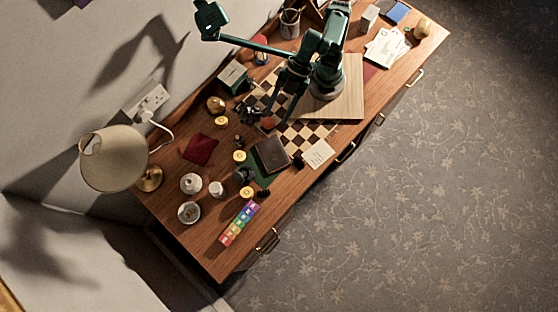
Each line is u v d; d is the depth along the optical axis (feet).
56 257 2.934
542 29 7.354
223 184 4.196
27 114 2.719
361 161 6.686
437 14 7.589
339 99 4.388
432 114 6.892
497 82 7.025
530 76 7.030
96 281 3.184
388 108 5.697
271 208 4.076
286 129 4.364
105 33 2.803
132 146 3.279
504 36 7.347
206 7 3.019
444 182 6.478
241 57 4.598
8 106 2.528
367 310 5.906
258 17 4.387
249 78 4.437
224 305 5.815
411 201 6.408
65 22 2.446
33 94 2.641
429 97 7.004
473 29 7.433
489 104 6.890
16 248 2.532
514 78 7.034
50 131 3.041
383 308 5.900
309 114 4.350
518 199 6.299
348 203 6.459
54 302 2.389
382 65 4.545
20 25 2.199
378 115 5.296
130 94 3.545
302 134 4.332
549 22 7.396
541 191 6.314
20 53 2.328
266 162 4.207
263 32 4.601
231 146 4.338
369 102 4.411
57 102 2.890
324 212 6.434
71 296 2.636
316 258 6.201
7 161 2.860
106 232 4.471
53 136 3.110
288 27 4.658
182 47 3.666
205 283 6.011
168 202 4.169
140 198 4.203
